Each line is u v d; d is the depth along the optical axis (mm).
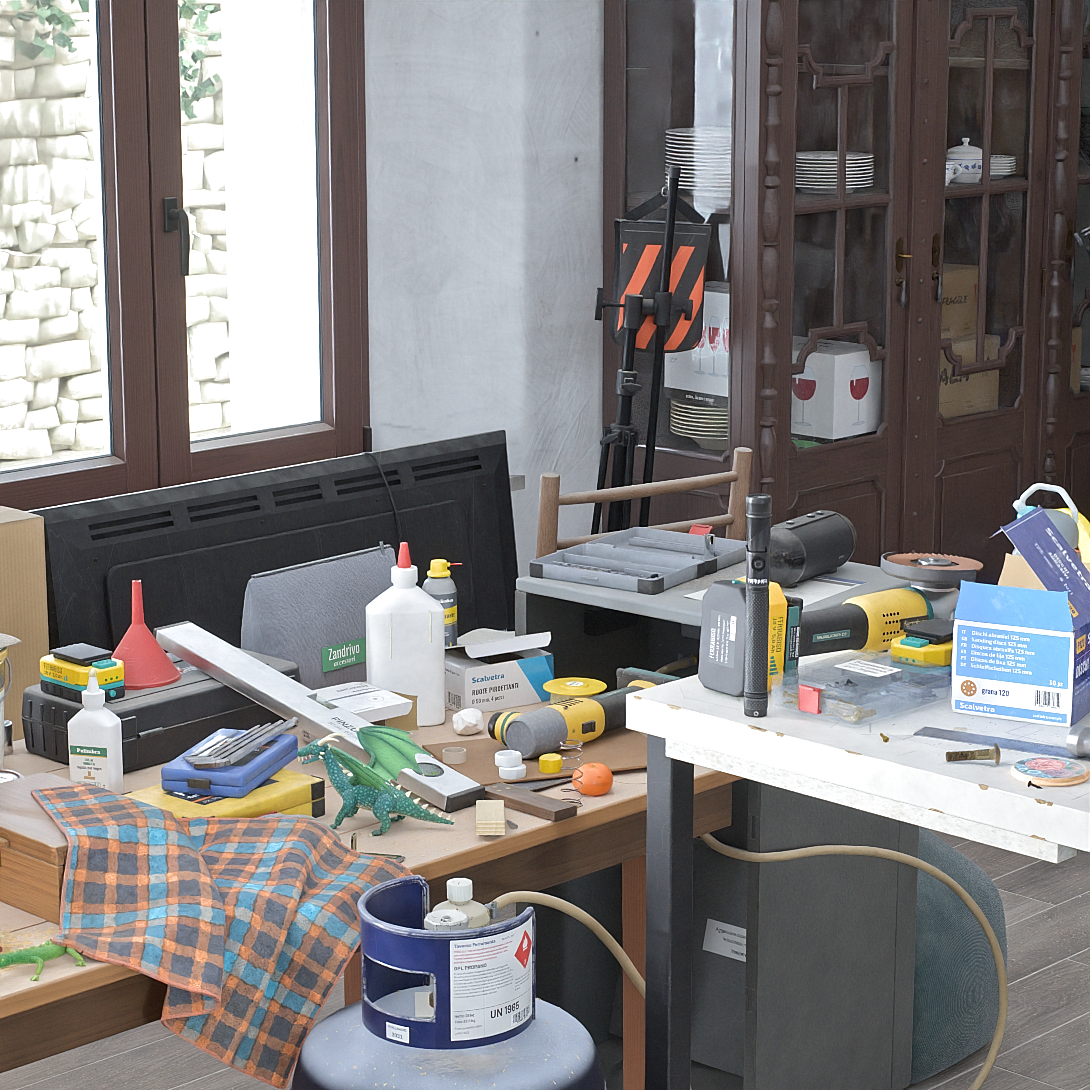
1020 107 6352
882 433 5994
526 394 5813
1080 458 6582
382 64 5683
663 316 5591
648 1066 3145
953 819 2749
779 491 5769
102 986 2989
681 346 5662
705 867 4271
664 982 3105
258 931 3042
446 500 5610
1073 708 2915
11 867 3084
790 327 5713
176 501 5140
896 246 5931
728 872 4242
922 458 6097
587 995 4309
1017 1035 4549
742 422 5682
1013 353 6473
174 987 2974
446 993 2944
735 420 5695
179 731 3651
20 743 3738
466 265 5759
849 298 6134
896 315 5969
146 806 3137
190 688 3680
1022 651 2924
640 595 3924
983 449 6282
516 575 5779
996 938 4099
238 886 3080
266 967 3038
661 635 4279
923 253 5986
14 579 4719
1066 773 2728
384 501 5490
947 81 5972
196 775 3349
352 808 3357
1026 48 6315
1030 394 6385
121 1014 3014
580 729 3672
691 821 3083
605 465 5654
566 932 4244
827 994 3999
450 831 3363
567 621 4139
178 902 3022
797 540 3926
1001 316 6482
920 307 6007
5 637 3517
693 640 4238
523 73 5668
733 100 5562
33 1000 2855
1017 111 6360
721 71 6069
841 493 5937
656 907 3095
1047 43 6223
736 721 2944
